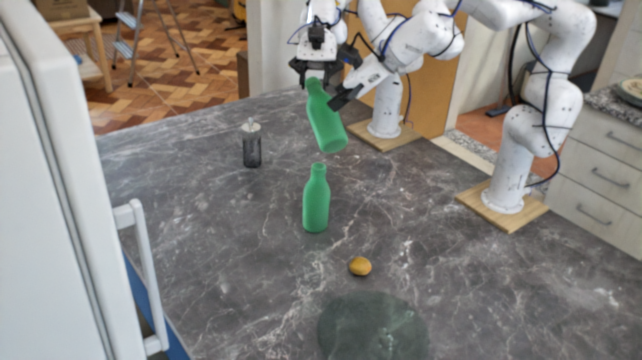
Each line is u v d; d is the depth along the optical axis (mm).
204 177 1613
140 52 4444
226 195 1540
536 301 1247
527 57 3915
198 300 1195
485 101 3874
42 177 639
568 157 2095
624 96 1932
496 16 1123
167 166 1654
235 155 1731
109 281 777
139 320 2059
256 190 1570
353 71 1155
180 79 4020
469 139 3451
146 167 1643
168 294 1205
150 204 1485
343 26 1455
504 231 1461
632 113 1855
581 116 1997
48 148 637
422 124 3279
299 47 1313
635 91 1950
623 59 2368
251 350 1088
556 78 1300
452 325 1172
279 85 2663
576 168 2080
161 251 1325
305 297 1219
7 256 663
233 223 1433
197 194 1537
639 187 1895
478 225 1482
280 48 2555
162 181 1584
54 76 589
